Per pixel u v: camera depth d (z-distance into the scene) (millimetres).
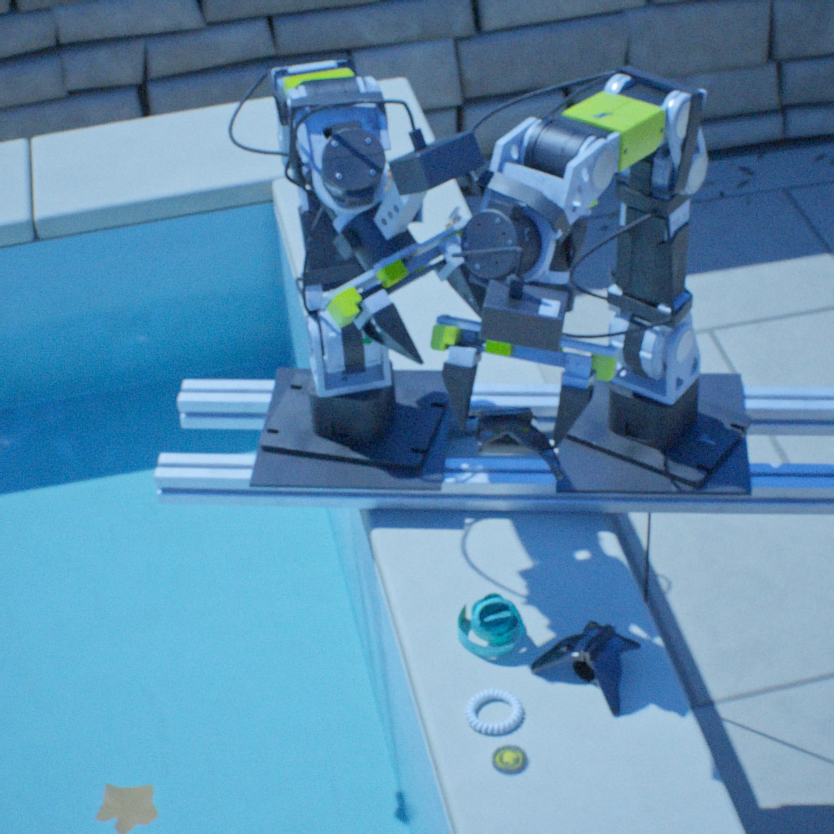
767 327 2974
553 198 1466
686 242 1705
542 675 1661
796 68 3345
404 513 1859
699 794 1531
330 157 1500
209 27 3073
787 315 3003
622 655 1675
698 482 1785
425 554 1807
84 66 3052
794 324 2977
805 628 2403
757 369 2882
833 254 3147
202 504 1885
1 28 2969
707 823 1504
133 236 2446
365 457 1848
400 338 1541
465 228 1465
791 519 2584
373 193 1502
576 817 1521
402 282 1576
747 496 1804
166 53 3065
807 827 2124
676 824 1506
